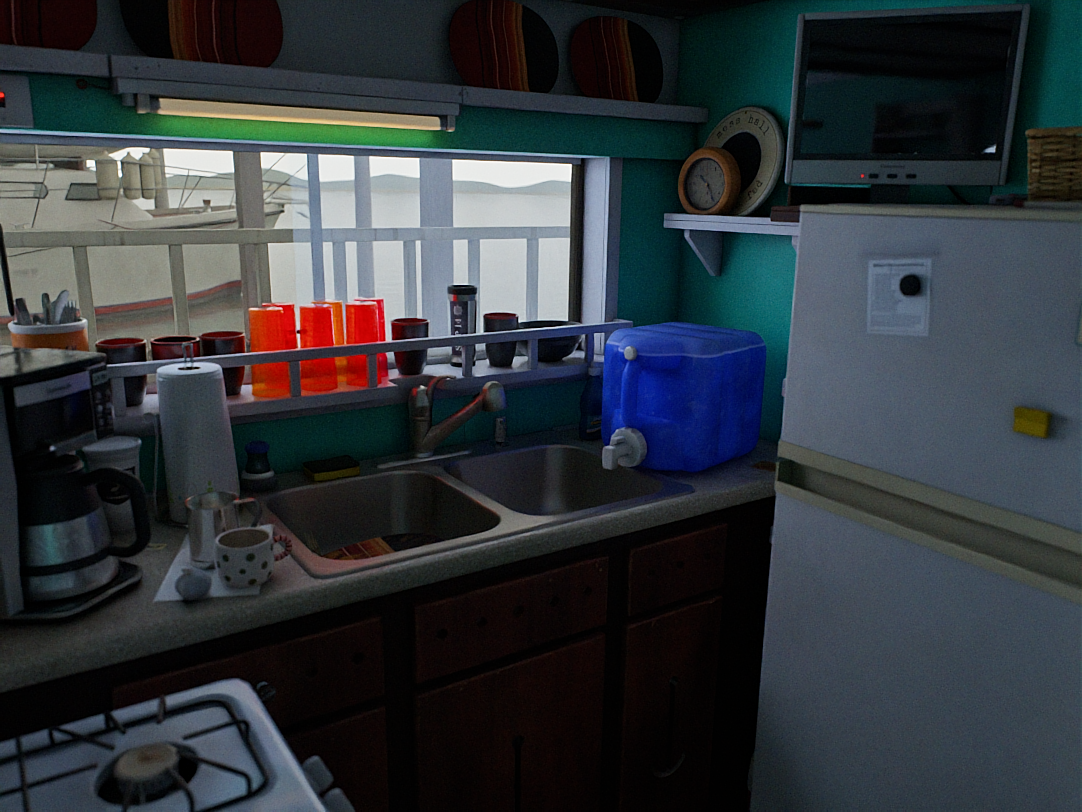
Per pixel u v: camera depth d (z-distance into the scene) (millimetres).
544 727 1728
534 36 2062
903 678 1284
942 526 1239
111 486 1544
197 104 1591
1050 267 1039
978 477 1148
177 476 1589
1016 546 1153
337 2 1810
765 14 2072
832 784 1424
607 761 1881
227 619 1292
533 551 1589
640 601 1804
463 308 2089
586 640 1745
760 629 2081
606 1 2093
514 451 2104
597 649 1764
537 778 1748
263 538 1411
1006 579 1133
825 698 1413
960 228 1126
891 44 1633
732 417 1972
